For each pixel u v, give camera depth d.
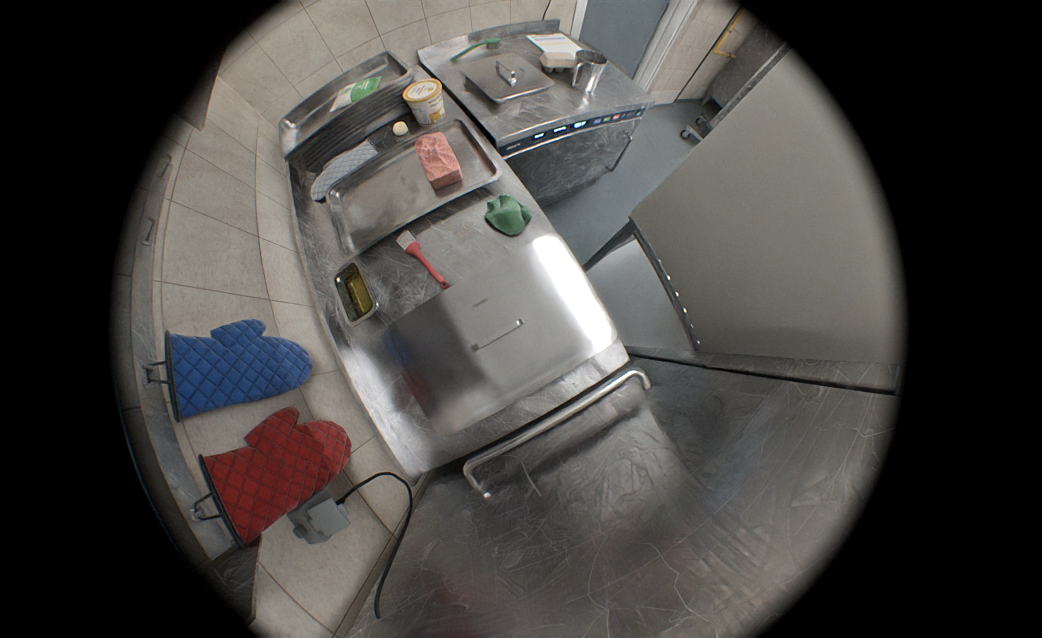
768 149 0.167
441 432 0.536
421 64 0.647
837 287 0.151
